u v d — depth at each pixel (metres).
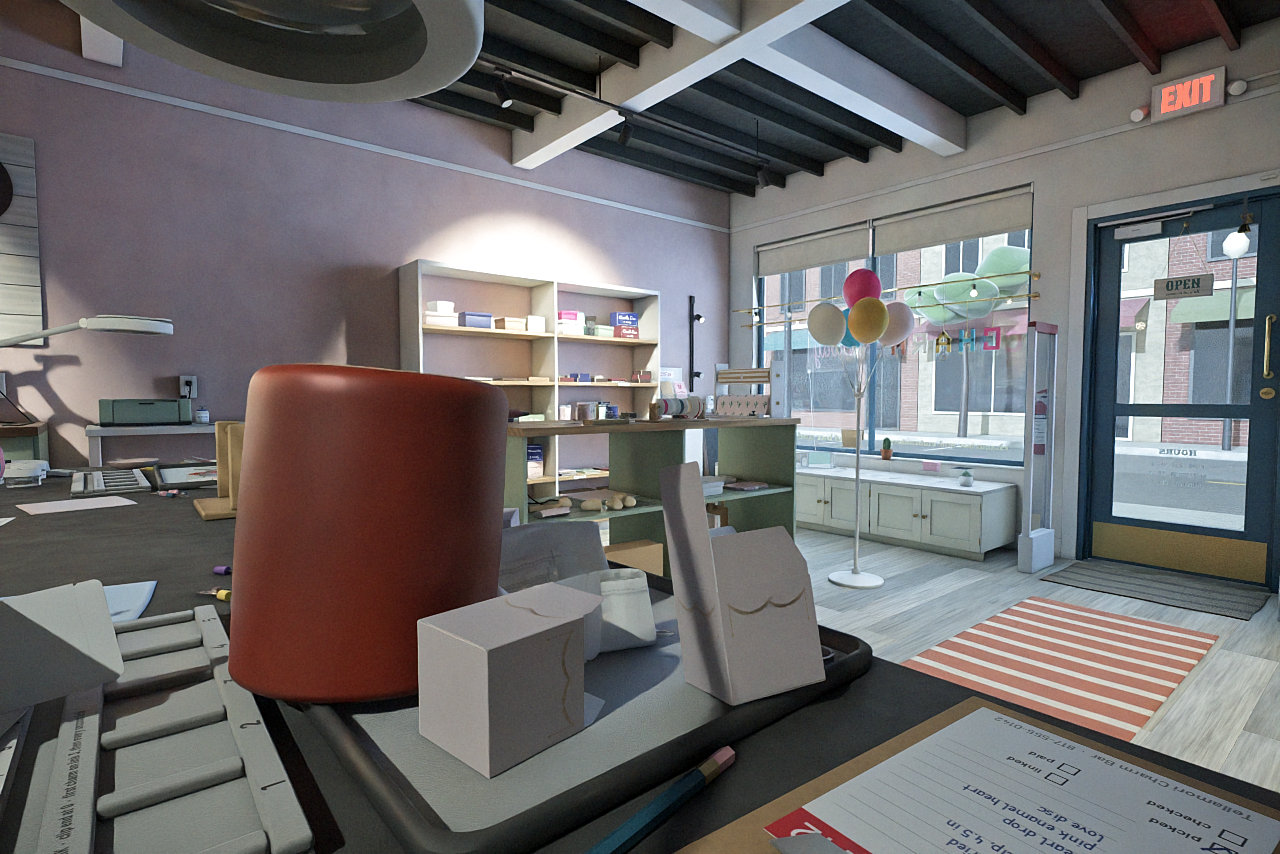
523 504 2.633
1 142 3.087
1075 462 4.118
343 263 4.095
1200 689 2.324
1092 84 3.992
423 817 0.216
